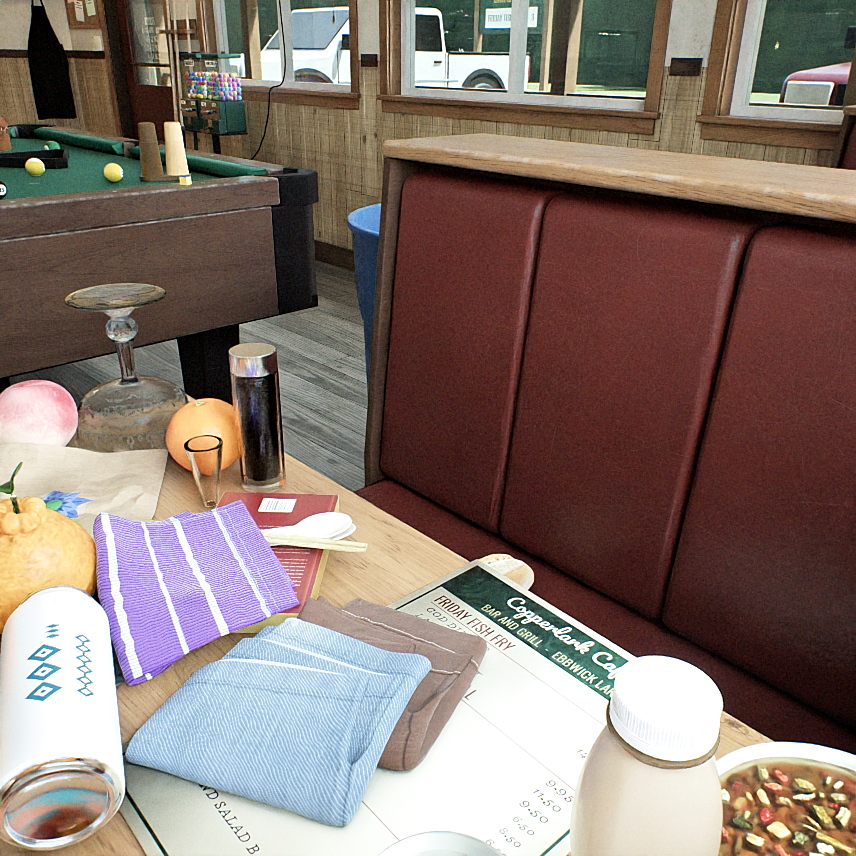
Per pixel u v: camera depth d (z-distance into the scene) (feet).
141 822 1.457
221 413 2.590
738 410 2.985
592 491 3.544
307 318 12.440
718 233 2.936
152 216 6.767
